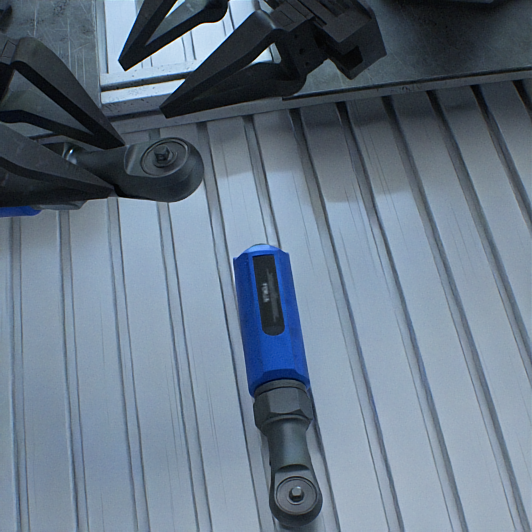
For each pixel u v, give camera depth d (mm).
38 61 507
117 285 790
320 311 751
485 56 843
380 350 728
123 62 562
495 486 658
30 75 508
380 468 685
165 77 857
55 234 809
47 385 724
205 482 673
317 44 535
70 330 766
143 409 709
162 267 783
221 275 790
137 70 862
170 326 750
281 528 650
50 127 538
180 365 743
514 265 767
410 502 656
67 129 536
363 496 661
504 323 736
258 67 544
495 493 655
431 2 882
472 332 733
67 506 666
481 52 846
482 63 838
